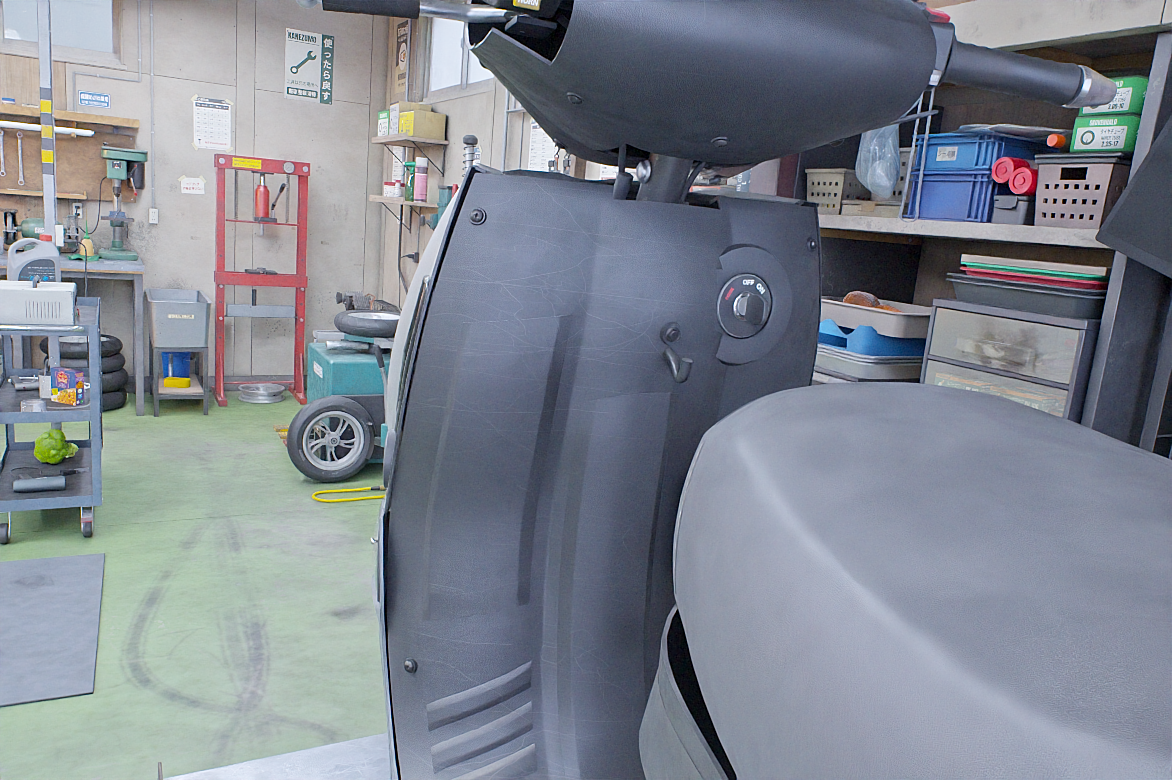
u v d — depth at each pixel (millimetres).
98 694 2271
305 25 5491
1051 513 324
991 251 1834
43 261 3498
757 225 795
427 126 4696
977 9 1368
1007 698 238
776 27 587
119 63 5097
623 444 772
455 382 742
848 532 336
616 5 565
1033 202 1382
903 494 351
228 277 5317
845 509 352
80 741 2078
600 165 3300
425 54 5176
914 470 368
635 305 739
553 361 741
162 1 5106
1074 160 1278
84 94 5022
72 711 2190
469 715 821
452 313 730
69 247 4972
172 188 5337
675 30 574
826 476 380
